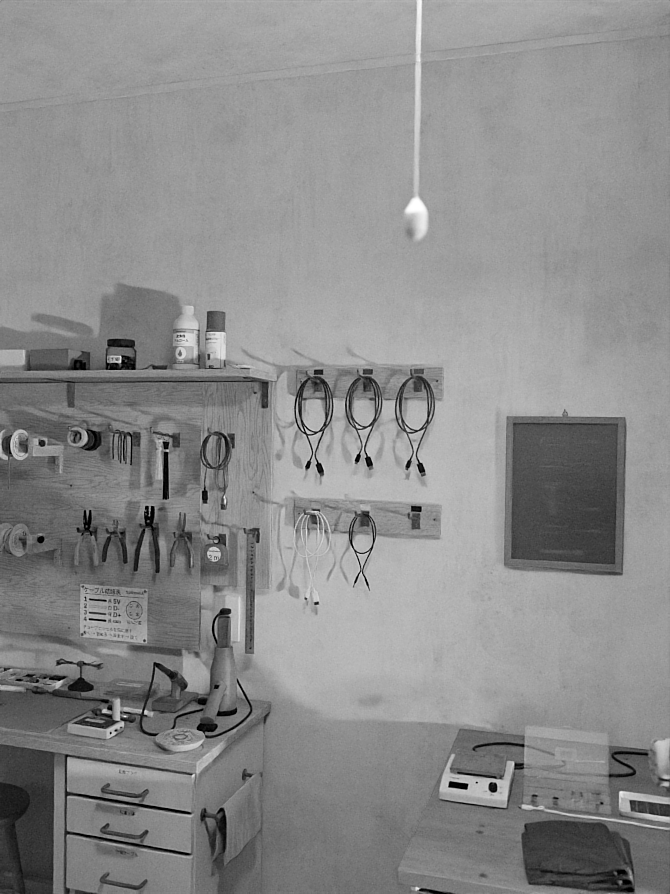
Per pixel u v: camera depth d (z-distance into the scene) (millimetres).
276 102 2204
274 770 2210
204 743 1893
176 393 2257
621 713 1956
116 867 1852
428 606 2089
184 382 2251
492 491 2043
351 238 2145
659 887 1303
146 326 2317
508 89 2029
